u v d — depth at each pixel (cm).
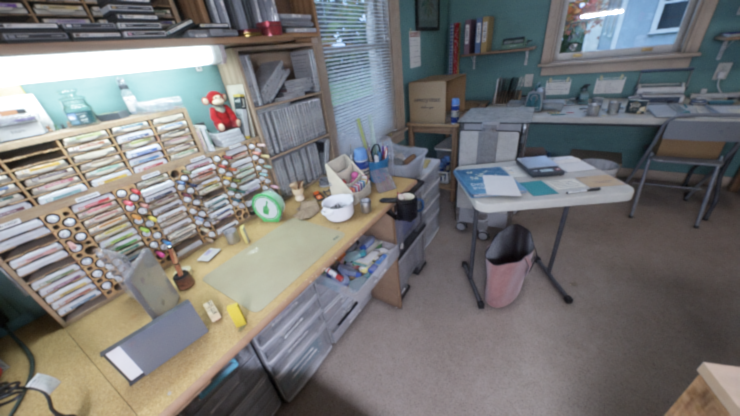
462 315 153.5
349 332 152.1
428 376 127.2
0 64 54.7
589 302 151.6
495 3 261.3
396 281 151.2
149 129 85.0
